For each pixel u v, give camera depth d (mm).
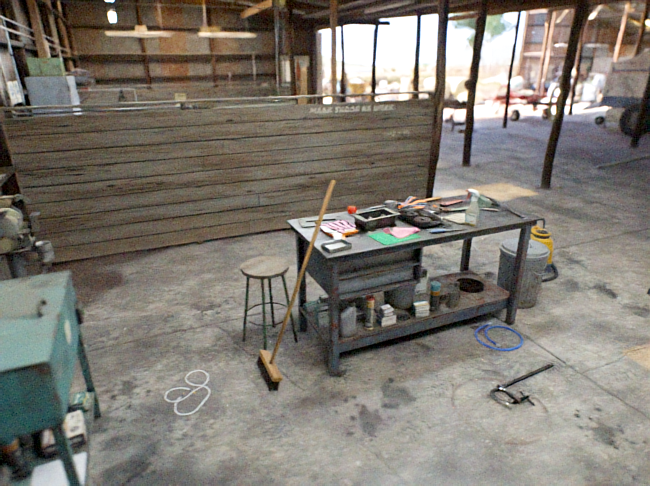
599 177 7508
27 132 3909
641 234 5000
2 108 3780
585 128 13136
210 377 2788
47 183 4105
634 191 6667
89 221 4359
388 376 2774
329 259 2450
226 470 2142
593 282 3924
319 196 5251
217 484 2071
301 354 2998
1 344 1600
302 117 4836
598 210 5833
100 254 4508
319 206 5297
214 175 4681
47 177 4088
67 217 4270
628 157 9052
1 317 1775
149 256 4597
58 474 1914
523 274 3395
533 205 6076
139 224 4555
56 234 4284
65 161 4100
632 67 11511
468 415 2457
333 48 7315
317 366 2876
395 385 2695
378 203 5611
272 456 2215
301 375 2794
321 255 2554
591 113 16999
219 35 13028
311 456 2212
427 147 5607
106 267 4359
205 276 4141
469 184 7186
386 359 2935
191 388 2694
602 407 2500
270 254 4607
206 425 2414
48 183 4108
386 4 7505
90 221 4363
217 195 4768
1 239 2491
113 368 2884
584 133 12209
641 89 11394
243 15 12670
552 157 6657
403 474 2108
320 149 5049
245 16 12522
